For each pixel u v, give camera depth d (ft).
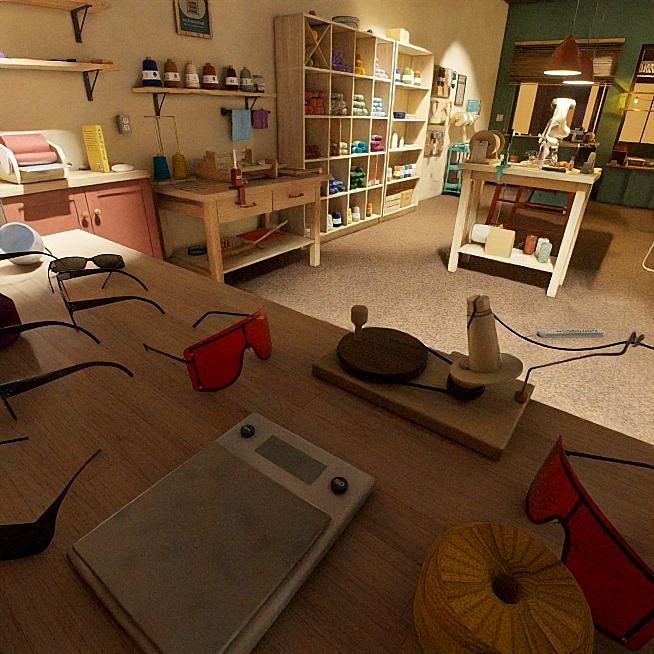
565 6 19.991
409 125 16.388
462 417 1.372
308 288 9.700
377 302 9.057
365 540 1.028
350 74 11.381
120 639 0.809
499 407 1.421
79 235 3.496
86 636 0.810
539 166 9.389
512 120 23.845
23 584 0.897
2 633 0.803
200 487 1.060
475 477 1.215
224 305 2.263
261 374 1.678
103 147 6.948
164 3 7.725
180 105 8.706
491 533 0.837
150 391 1.561
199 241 10.262
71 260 2.662
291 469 1.150
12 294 2.356
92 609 0.858
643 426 5.508
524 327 8.117
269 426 1.308
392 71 12.974
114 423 1.395
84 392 1.544
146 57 7.533
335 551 1.000
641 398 6.077
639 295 9.757
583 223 16.565
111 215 7.279
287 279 10.194
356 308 1.654
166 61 8.148
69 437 1.327
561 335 7.728
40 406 1.463
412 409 1.413
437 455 1.294
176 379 1.635
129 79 7.696
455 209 18.253
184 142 9.068
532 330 8.008
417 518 1.087
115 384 1.595
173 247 9.710
